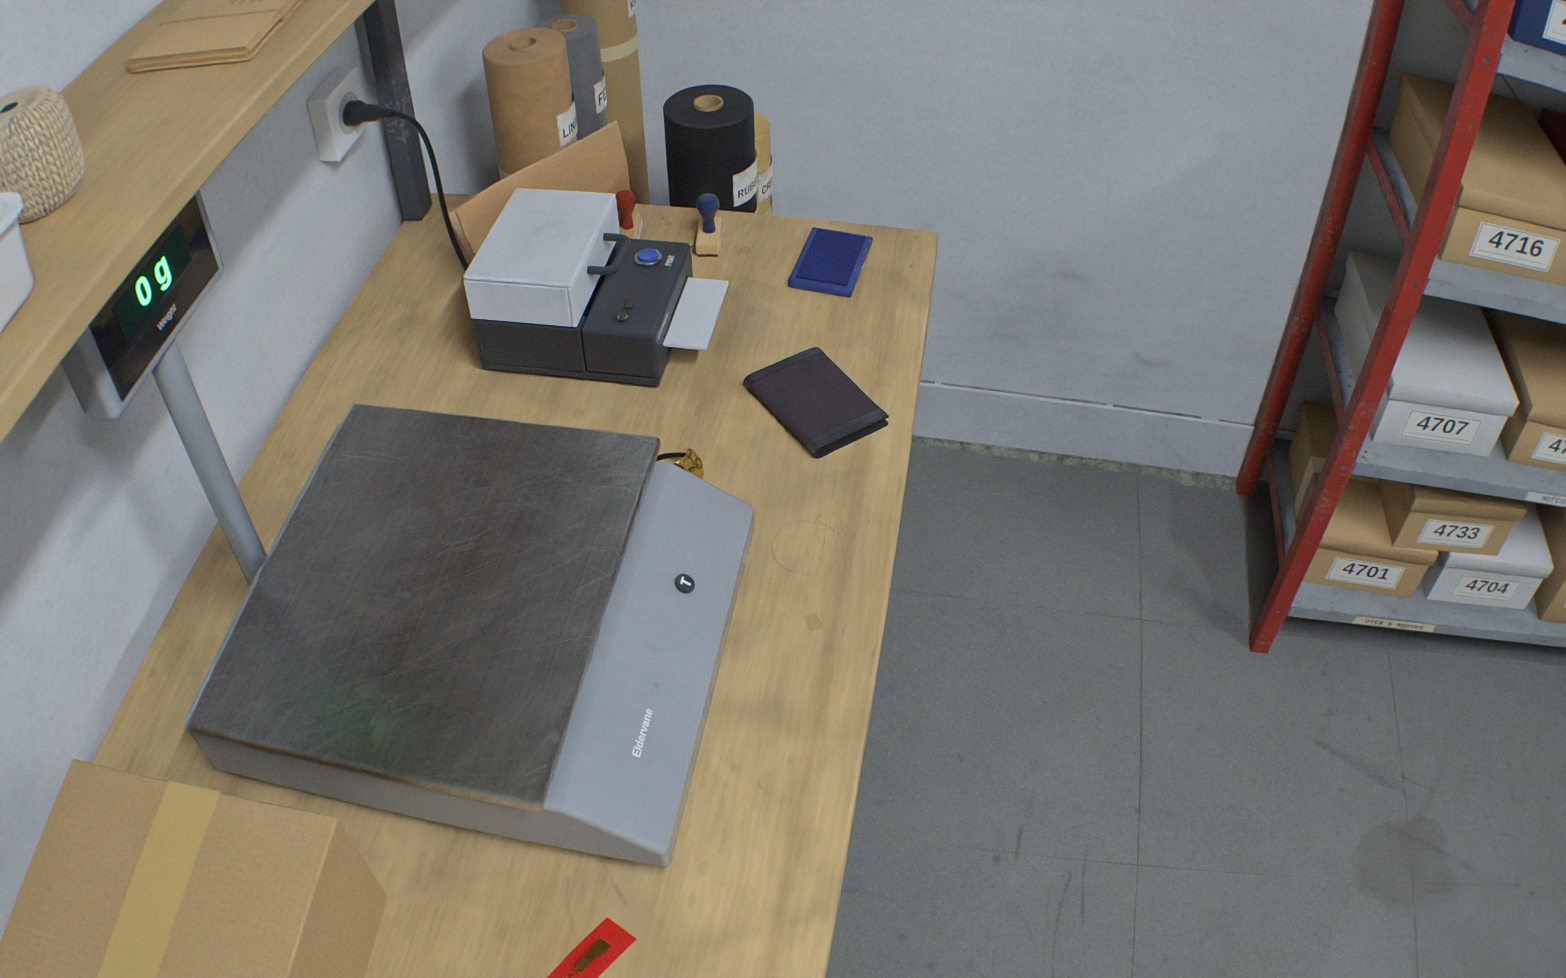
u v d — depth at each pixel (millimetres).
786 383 1291
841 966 1763
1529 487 1718
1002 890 1841
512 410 1293
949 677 2116
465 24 1655
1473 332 1779
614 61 1810
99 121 751
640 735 952
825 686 1057
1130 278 2129
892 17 1846
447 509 1057
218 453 947
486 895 924
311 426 1284
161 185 681
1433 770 1938
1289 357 2115
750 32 1911
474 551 1025
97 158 714
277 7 825
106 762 995
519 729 907
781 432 1265
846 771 1000
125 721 1026
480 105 1769
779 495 1206
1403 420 1744
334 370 1345
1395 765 1952
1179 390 2292
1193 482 2414
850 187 2104
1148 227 2042
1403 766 1949
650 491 1096
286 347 1325
